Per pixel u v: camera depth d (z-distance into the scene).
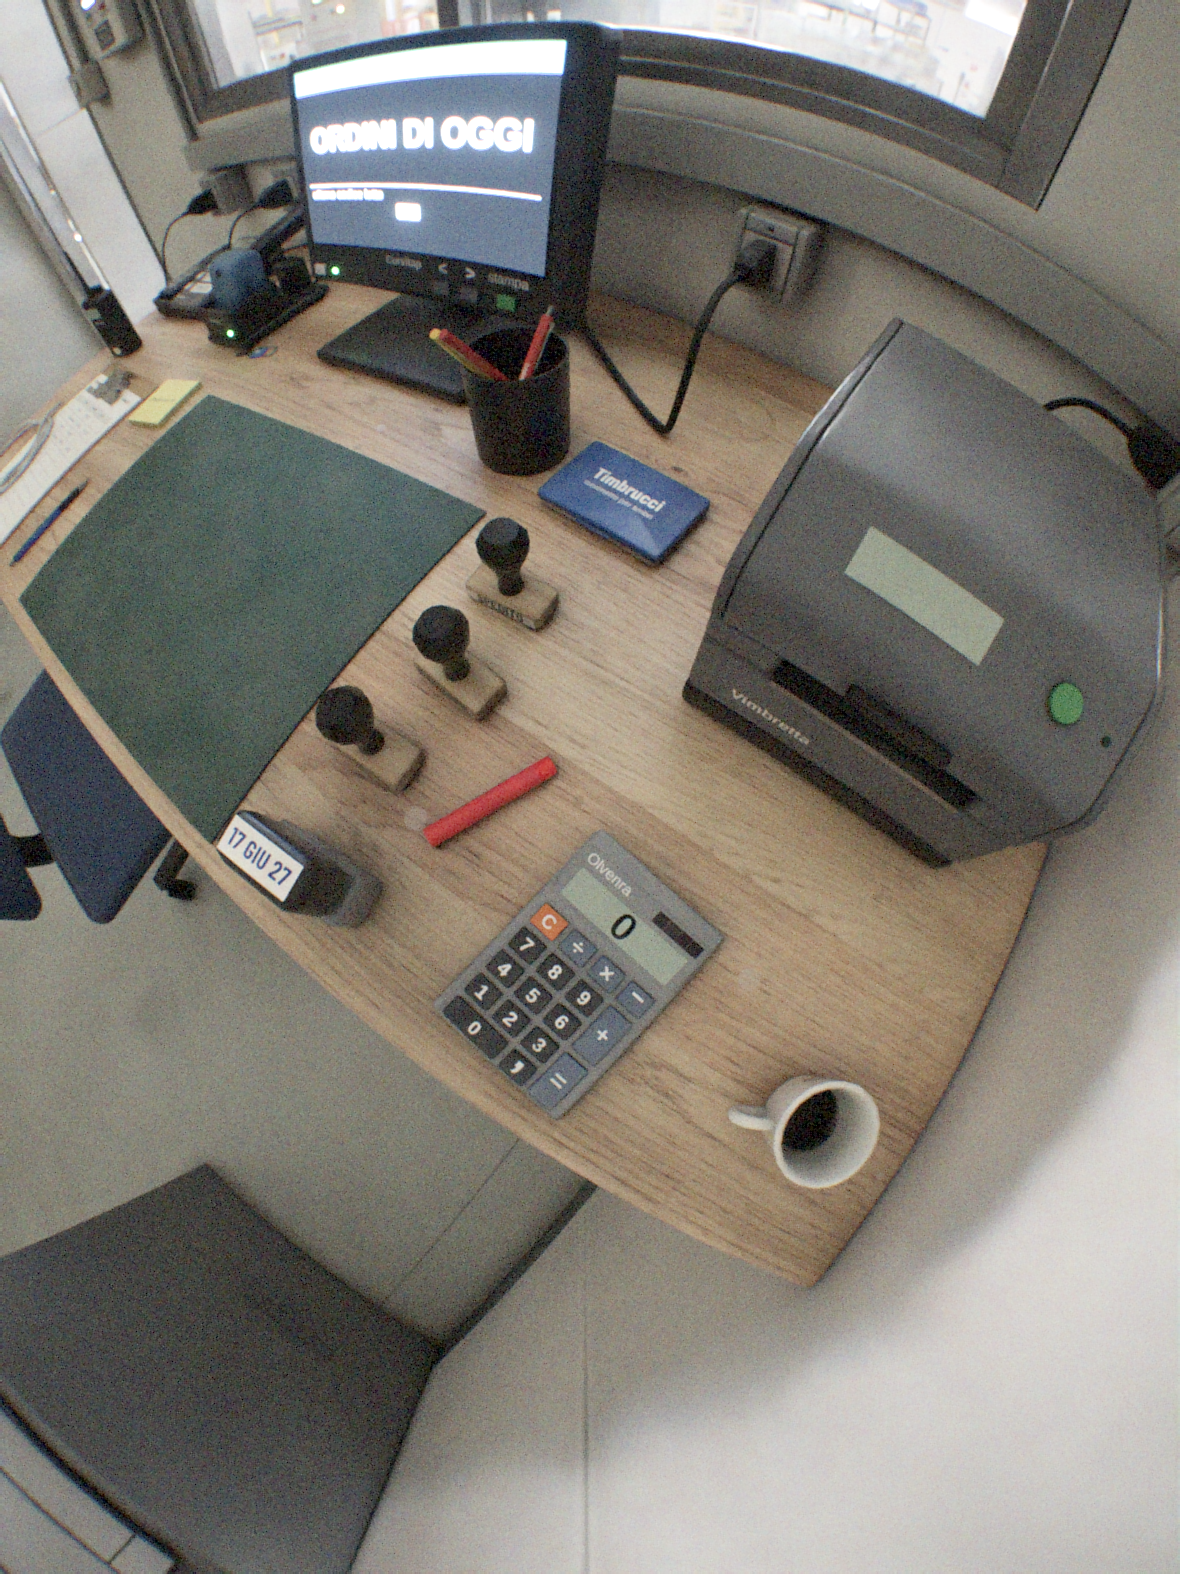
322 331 0.517
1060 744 0.198
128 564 0.416
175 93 0.319
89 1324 0.351
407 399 0.467
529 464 0.420
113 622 0.398
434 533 0.412
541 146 0.255
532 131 0.246
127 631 0.394
